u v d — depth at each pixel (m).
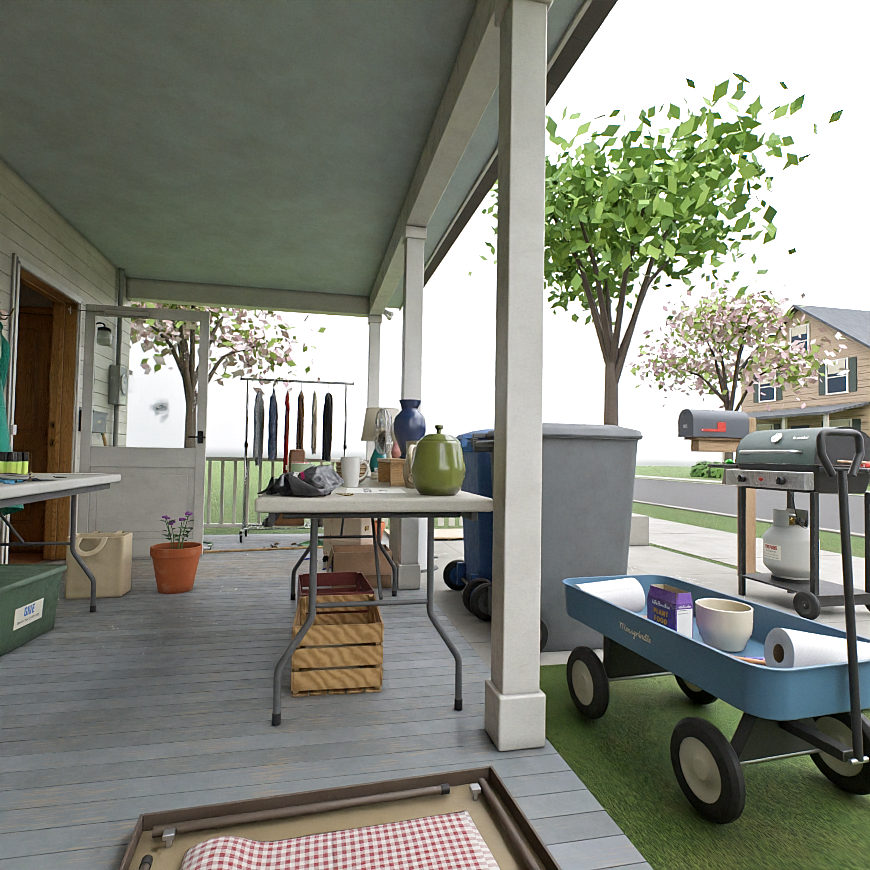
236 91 2.659
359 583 2.948
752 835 1.306
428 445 1.899
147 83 2.613
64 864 1.176
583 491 2.521
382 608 3.168
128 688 2.047
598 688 1.796
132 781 1.474
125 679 2.127
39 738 1.684
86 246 4.583
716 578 4.129
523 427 1.712
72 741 1.670
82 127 2.981
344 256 4.863
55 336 4.392
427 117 2.837
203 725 1.782
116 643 2.519
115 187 3.657
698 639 1.784
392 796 1.372
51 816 1.328
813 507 3.117
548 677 2.219
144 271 5.370
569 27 2.211
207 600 3.270
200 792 1.432
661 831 1.314
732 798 1.275
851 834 1.315
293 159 3.268
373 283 5.619
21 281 3.858
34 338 4.711
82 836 1.262
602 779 1.522
